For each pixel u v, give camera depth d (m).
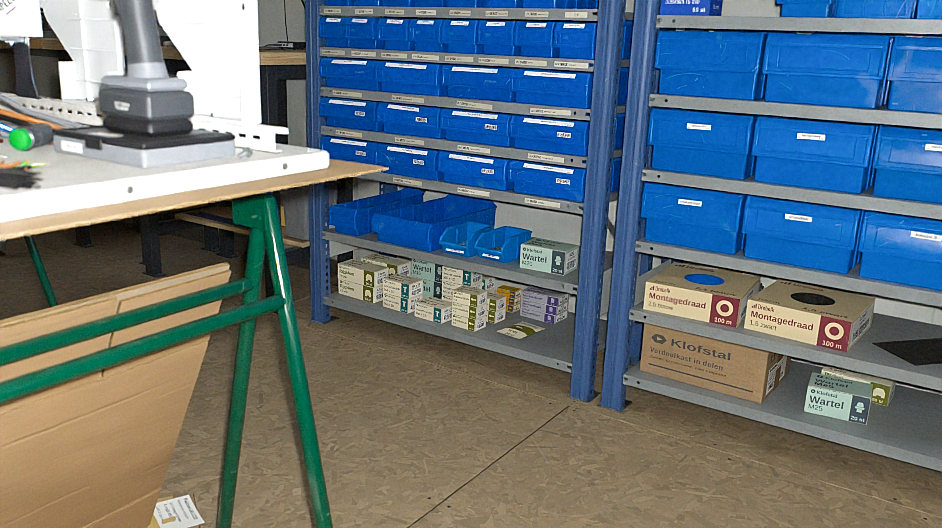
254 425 2.078
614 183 2.325
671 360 2.160
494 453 1.978
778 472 1.934
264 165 0.931
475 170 2.312
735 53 1.863
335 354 2.549
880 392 2.052
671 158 2.020
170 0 1.072
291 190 2.969
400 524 1.680
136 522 1.450
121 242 3.767
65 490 1.224
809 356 1.907
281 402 2.210
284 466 1.888
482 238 2.449
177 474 1.840
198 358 1.286
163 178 0.823
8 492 1.125
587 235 2.162
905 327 2.072
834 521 1.742
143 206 0.776
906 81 1.701
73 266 3.374
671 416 2.204
